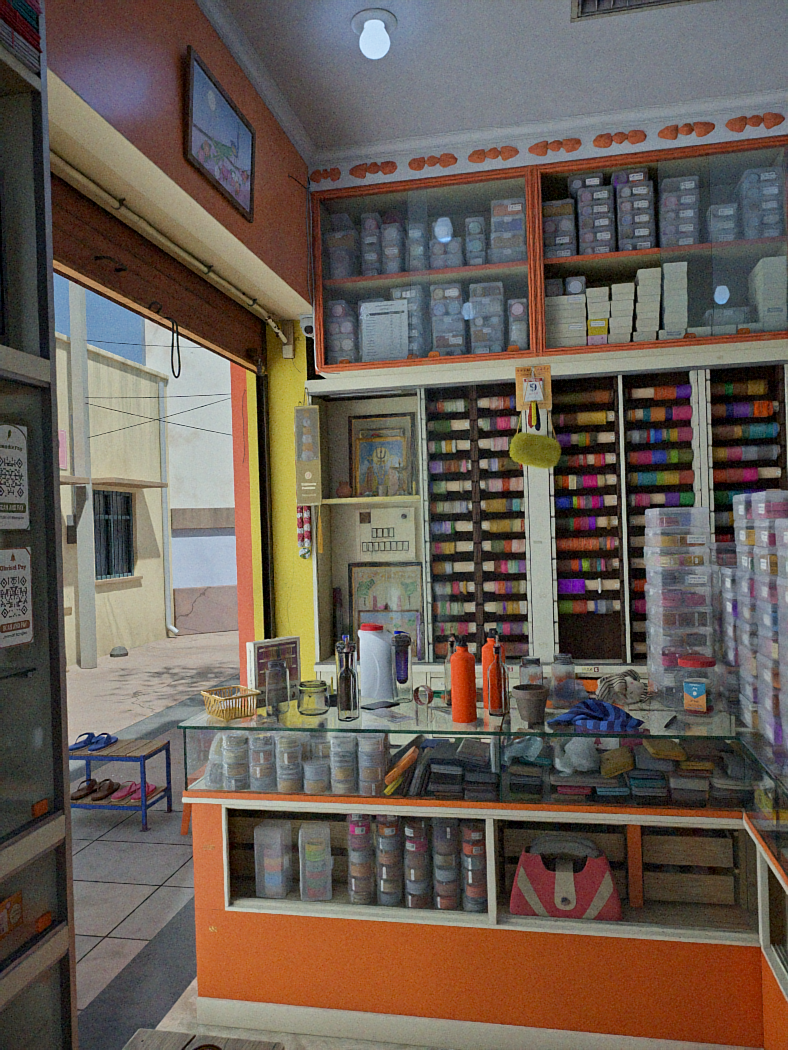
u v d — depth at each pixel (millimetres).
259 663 2702
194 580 12662
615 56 3000
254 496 3998
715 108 3344
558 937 2322
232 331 3577
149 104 2228
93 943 3062
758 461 3670
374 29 2707
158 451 12173
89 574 9530
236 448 4015
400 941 2415
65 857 1512
